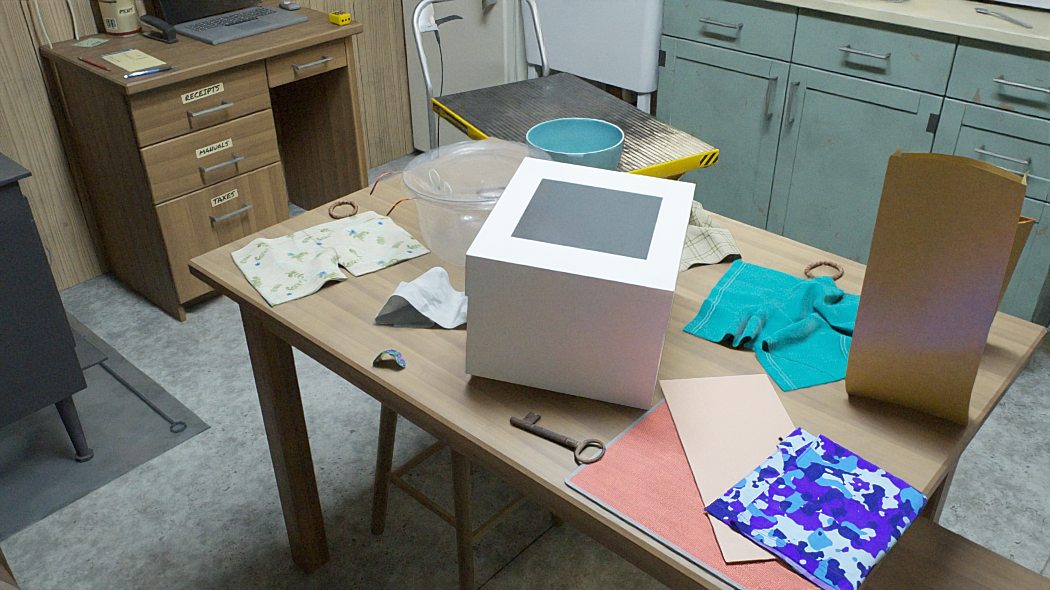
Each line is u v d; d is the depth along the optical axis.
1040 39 2.055
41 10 2.553
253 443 2.261
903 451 1.112
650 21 2.768
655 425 1.151
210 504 2.082
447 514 1.800
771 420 1.154
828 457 1.084
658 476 1.072
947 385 1.125
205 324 2.722
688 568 0.958
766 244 1.566
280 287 1.447
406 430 2.300
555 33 3.040
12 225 1.865
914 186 1.024
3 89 2.552
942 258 1.051
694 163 2.200
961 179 1.000
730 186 2.827
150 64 2.422
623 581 1.884
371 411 2.366
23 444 2.257
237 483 2.140
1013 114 2.180
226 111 2.570
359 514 2.052
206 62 2.436
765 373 1.250
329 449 2.240
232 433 2.294
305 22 2.772
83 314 2.775
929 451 1.112
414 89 3.612
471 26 3.251
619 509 1.027
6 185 1.828
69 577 1.904
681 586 1.066
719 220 1.645
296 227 1.633
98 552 1.962
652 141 2.264
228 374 2.508
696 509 1.026
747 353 1.291
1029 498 2.081
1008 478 2.137
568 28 2.992
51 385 2.054
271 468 2.183
